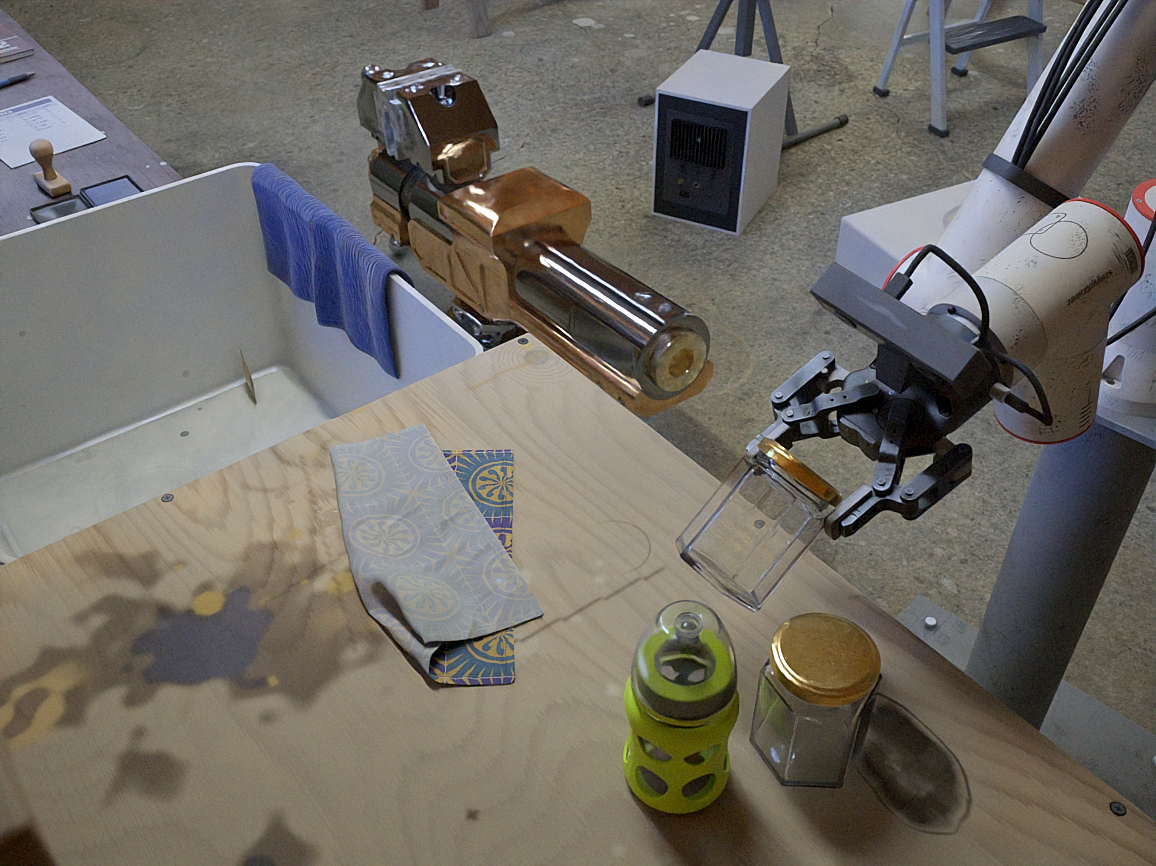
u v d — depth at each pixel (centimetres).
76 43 403.0
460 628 82.0
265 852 69.7
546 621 83.5
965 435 237.2
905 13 344.2
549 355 108.6
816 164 329.8
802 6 426.8
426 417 101.6
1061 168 88.5
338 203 313.8
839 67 382.8
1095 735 179.5
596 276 210.0
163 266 147.6
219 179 146.7
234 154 336.7
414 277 284.8
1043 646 147.1
